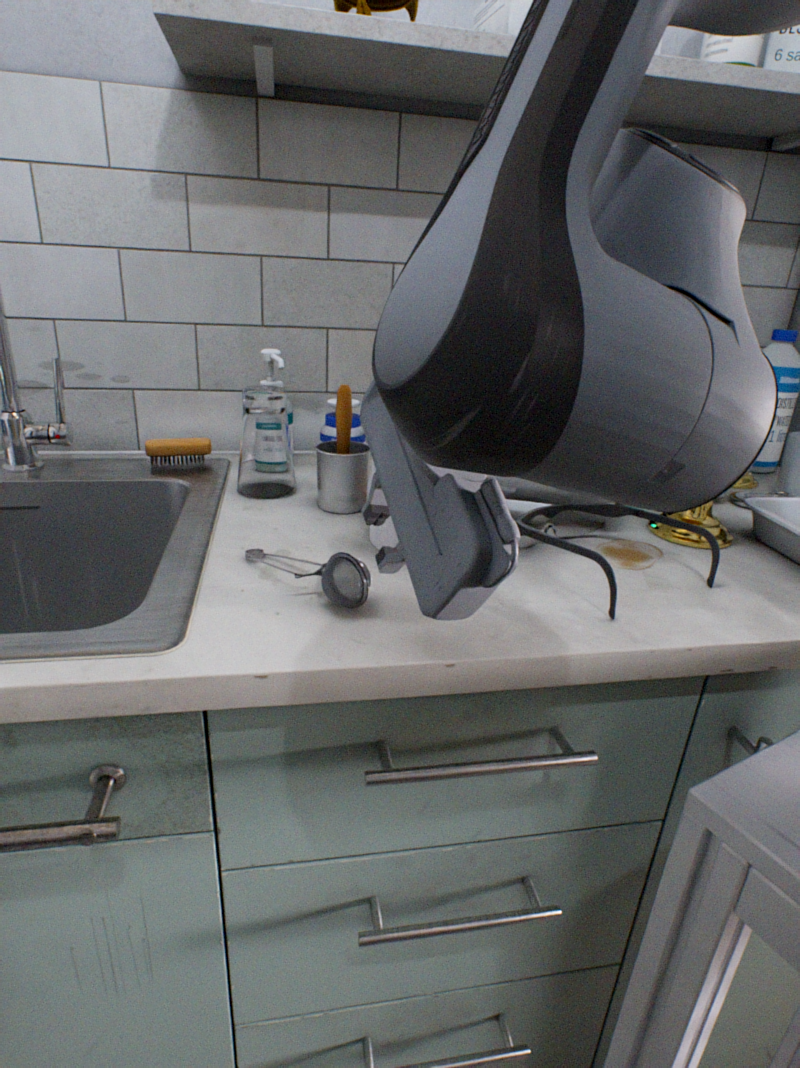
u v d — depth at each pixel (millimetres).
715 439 244
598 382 210
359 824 555
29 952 546
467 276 199
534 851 611
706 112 844
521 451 221
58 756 473
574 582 617
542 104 200
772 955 764
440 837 580
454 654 486
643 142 261
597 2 196
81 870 520
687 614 566
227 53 717
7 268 842
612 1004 744
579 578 626
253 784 516
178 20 631
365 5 664
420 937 564
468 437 214
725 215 262
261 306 919
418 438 232
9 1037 584
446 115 869
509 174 201
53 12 753
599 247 212
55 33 761
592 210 277
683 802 622
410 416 225
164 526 873
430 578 401
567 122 199
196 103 807
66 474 847
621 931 690
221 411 967
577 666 502
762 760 361
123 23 769
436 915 623
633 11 198
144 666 450
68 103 784
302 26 642
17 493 824
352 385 987
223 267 889
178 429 966
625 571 647
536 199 196
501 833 593
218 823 526
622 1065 420
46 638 473
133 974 580
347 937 613
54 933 543
